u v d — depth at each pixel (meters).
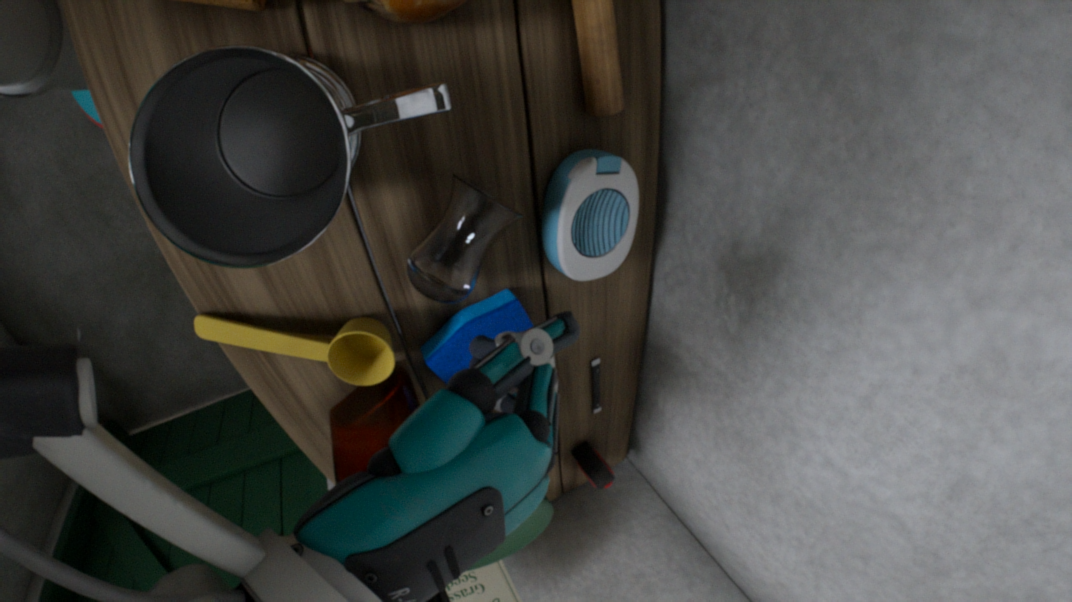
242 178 0.193
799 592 0.340
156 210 0.096
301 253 0.242
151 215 0.094
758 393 0.346
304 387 0.293
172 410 0.953
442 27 0.211
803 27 0.184
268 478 0.776
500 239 0.316
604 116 0.300
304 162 0.208
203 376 0.970
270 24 0.162
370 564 0.064
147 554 0.547
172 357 0.889
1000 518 0.132
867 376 0.229
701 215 0.345
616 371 0.502
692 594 0.467
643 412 0.586
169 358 0.885
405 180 0.254
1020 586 0.110
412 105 0.128
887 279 0.198
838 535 0.277
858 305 0.224
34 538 0.429
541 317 0.384
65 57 0.228
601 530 0.582
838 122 0.194
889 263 0.194
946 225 0.151
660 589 0.483
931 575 0.181
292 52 0.177
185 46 0.143
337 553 0.064
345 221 0.247
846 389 0.249
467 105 0.247
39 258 0.557
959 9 0.098
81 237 0.613
